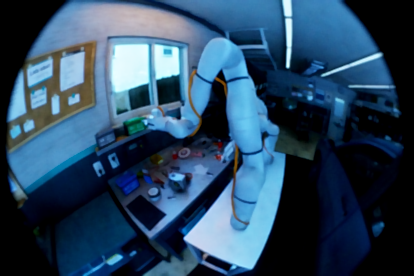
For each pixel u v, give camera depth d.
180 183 0.749
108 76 0.620
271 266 0.644
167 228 0.583
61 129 0.373
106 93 0.651
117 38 0.510
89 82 0.476
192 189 0.787
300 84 3.673
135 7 0.409
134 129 0.793
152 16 0.600
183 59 1.214
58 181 0.348
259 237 0.422
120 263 0.334
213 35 1.380
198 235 0.473
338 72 1.338
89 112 0.556
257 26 1.046
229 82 0.339
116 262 0.312
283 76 4.004
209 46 0.259
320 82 2.983
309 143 3.087
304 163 2.225
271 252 0.820
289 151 2.776
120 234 0.416
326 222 0.550
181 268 0.764
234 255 0.358
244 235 0.450
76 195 0.487
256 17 0.800
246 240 0.422
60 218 0.281
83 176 0.563
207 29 1.238
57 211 0.276
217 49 0.250
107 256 0.276
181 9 0.711
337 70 1.228
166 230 0.578
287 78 3.933
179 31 0.927
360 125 1.784
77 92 0.419
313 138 3.414
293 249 0.737
